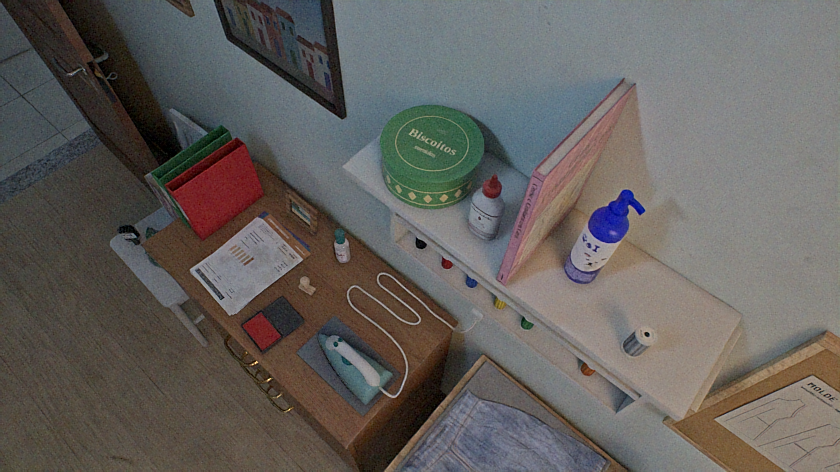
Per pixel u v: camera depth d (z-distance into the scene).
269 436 2.139
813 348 0.691
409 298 1.516
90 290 2.466
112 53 2.225
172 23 1.533
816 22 0.470
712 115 0.594
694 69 0.573
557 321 0.745
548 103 0.748
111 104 1.859
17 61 3.292
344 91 1.116
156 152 2.925
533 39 0.693
